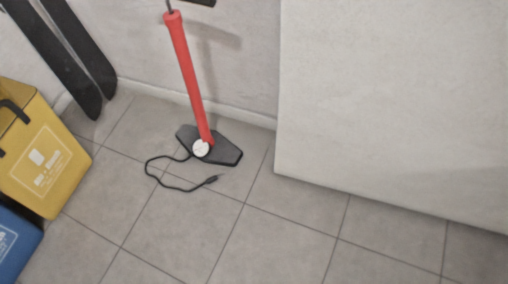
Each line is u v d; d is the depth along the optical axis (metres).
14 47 1.121
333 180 0.856
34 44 0.972
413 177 0.672
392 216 0.801
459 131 0.501
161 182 1.074
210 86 1.081
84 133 1.308
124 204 1.073
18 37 1.123
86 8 1.063
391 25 0.418
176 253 0.931
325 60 0.539
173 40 0.719
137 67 1.220
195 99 0.884
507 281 0.631
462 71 0.412
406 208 0.799
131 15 0.979
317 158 0.805
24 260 1.018
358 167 0.750
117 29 1.079
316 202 0.896
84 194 1.139
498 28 0.344
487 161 0.521
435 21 0.377
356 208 0.848
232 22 0.798
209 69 1.008
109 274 0.945
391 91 0.516
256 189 0.976
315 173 0.870
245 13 0.751
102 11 1.034
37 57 1.227
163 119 1.236
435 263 0.697
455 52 0.396
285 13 0.501
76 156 1.114
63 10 1.030
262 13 0.724
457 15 0.356
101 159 1.208
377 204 0.834
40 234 1.060
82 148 1.143
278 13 0.699
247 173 1.015
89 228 1.055
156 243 0.965
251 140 1.079
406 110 0.530
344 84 0.562
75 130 1.332
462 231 0.716
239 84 0.991
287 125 0.751
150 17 0.943
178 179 1.072
